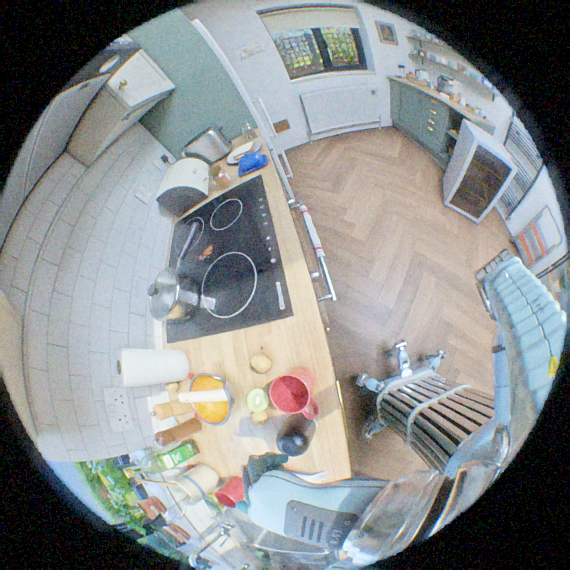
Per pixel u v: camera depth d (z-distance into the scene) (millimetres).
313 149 1866
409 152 1371
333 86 1139
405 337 1002
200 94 521
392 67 633
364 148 1602
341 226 1421
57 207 190
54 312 186
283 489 52
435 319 940
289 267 463
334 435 297
